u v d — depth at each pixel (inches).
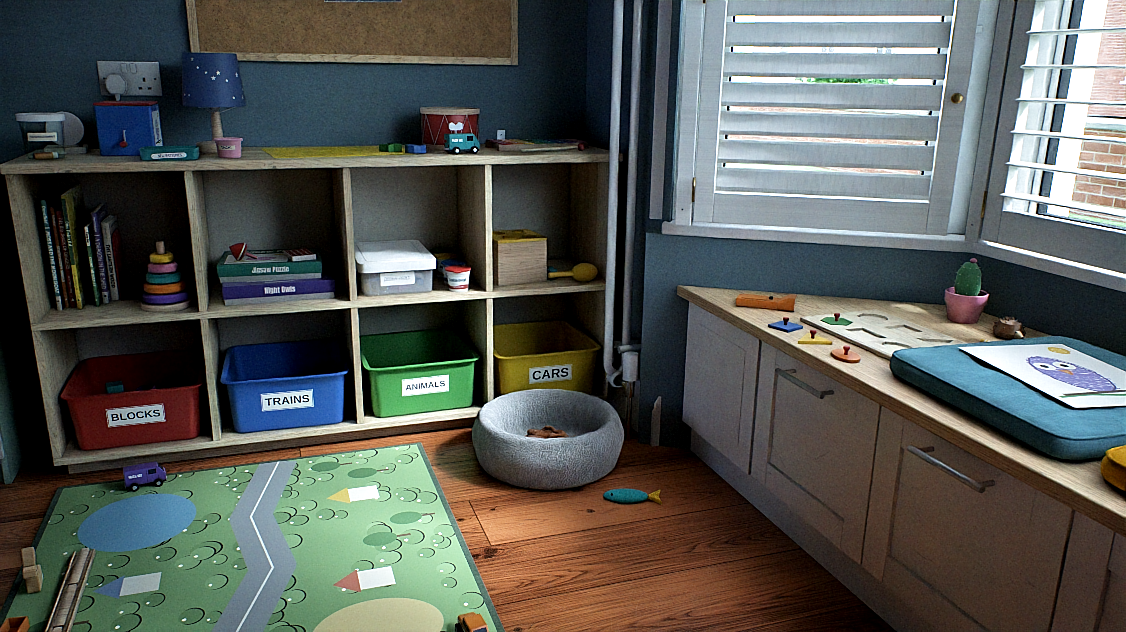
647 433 93.60
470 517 78.14
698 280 87.61
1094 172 66.59
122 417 84.77
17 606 64.23
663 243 87.48
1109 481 45.82
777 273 85.41
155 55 89.68
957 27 74.30
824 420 67.95
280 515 77.63
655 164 87.10
